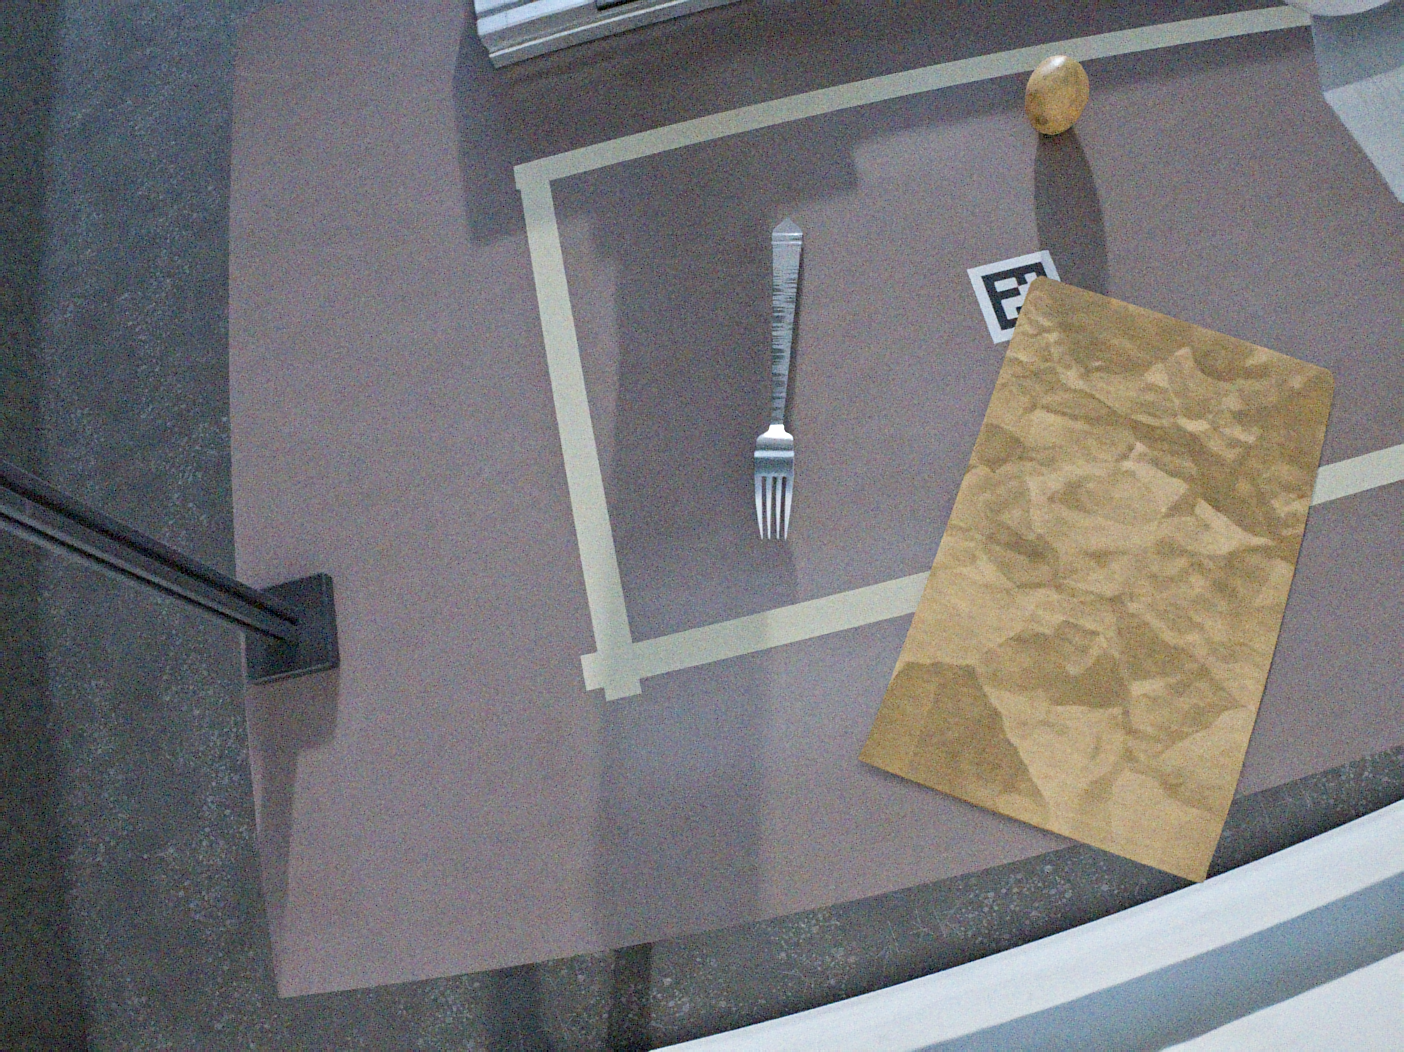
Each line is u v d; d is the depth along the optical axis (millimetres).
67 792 1532
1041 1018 742
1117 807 545
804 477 634
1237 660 558
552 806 595
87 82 2053
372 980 577
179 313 1789
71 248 1895
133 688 1570
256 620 592
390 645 641
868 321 660
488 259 719
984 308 650
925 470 623
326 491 682
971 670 582
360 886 596
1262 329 617
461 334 703
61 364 1804
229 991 1395
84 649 1607
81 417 1756
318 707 635
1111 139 676
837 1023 1073
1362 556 565
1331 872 902
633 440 659
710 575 624
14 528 421
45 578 1663
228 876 1450
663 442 655
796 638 604
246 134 800
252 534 681
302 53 820
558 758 603
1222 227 643
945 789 564
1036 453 615
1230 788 537
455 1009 1345
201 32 2031
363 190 758
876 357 651
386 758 619
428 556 656
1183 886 1254
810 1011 1254
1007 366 634
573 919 573
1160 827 538
